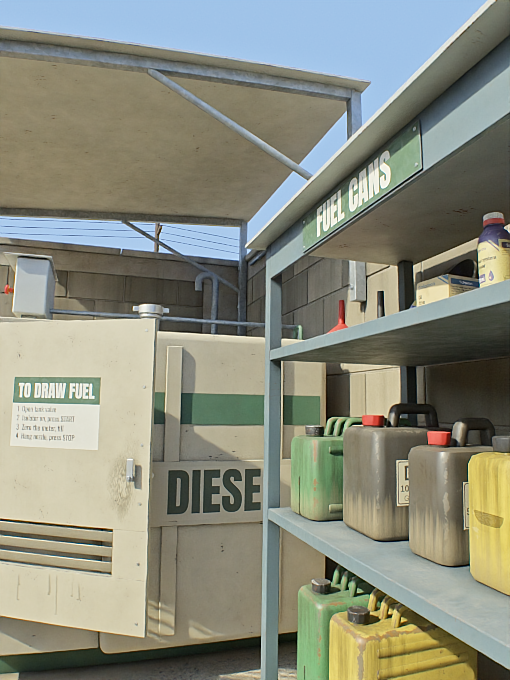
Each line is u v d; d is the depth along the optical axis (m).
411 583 0.823
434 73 0.733
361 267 2.122
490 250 0.848
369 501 1.110
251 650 2.108
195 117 2.411
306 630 1.319
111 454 1.628
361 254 1.639
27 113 2.277
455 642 1.141
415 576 0.858
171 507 1.869
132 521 1.583
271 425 1.479
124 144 2.629
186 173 3.022
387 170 0.917
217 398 1.987
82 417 1.667
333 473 1.298
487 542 0.800
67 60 1.864
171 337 1.964
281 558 1.988
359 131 0.911
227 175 3.082
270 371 1.498
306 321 2.714
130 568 1.564
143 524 1.574
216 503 1.923
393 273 1.933
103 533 1.601
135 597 1.548
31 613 1.613
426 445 1.028
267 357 1.516
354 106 2.218
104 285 3.668
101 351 1.686
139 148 2.682
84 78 2.055
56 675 1.849
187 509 1.886
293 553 2.005
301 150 2.805
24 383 1.732
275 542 1.438
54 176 2.948
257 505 1.971
